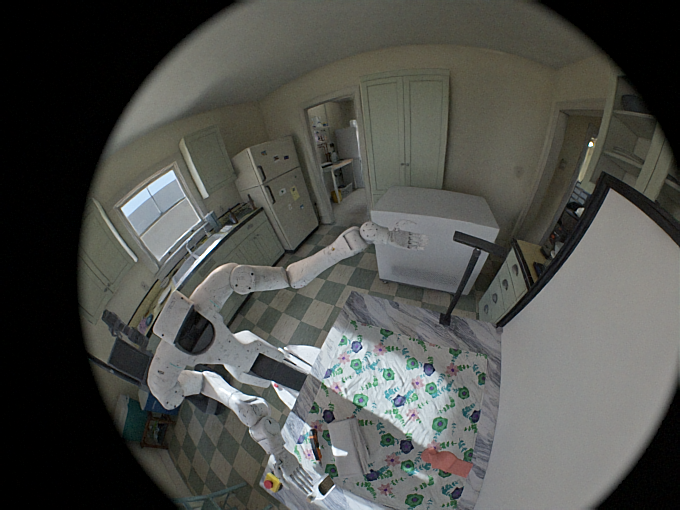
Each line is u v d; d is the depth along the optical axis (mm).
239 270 379
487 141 1270
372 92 1005
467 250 1165
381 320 825
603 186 149
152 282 692
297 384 676
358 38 525
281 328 1537
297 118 1525
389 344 736
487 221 1010
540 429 221
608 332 144
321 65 897
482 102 967
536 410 278
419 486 305
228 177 1283
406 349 714
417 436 455
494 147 1286
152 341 486
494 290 1175
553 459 119
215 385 332
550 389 266
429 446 421
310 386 604
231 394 334
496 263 1990
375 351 716
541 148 1026
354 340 757
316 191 2477
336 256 625
